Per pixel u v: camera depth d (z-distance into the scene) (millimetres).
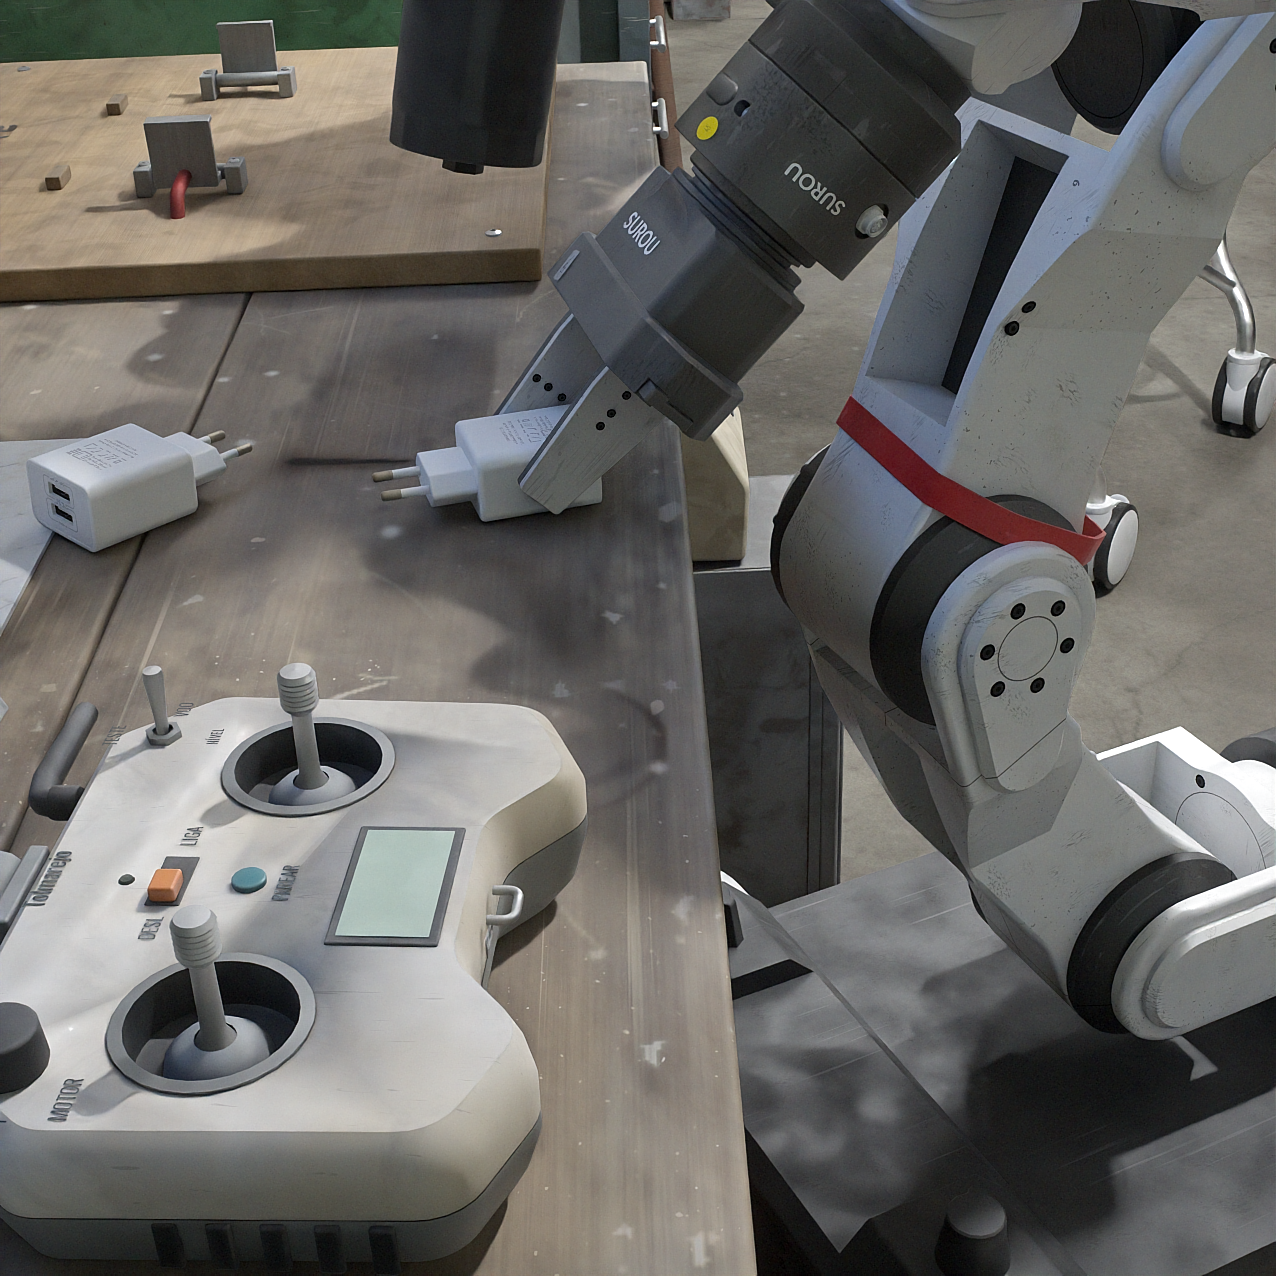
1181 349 2952
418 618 693
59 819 534
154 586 721
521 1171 442
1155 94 968
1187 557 2376
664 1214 448
